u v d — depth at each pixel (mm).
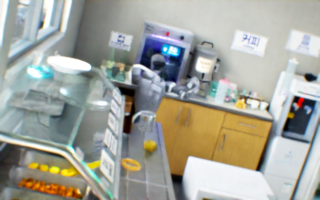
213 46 4502
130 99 4274
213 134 4194
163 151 2722
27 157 2079
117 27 4397
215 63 4543
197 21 4425
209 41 4486
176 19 4408
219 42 4495
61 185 1940
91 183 1102
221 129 4185
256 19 4452
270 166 4330
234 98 4501
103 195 1113
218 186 2391
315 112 4281
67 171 2077
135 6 4352
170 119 4130
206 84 4288
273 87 4655
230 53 4531
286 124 4359
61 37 3039
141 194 2091
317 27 4508
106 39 4423
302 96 4156
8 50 1709
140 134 2917
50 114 1231
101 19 4367
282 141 4266
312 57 4591
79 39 4408
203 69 4181
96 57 4466
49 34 2940
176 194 4110
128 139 2760
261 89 4654
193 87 3022
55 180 1934
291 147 4288
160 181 2288
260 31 4487
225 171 2634
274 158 4310
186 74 4565
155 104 3353
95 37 4411
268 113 4326
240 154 4266
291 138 4223
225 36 4481
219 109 4109
